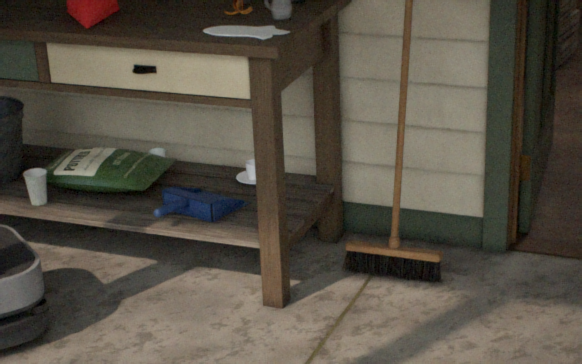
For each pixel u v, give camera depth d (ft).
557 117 17.335
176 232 12.933
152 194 13.864
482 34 12.673
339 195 13.966
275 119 11.894
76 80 12.596
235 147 14.469
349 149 13.887
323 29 12.997
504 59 12.662
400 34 13.027
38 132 15.592
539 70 13.363
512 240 13.816
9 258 12.277
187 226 13.033
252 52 11.478
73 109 15.200
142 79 12.270
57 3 13.292
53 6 13.187
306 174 14.269
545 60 14.313
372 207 14.119
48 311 12.277
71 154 14.243
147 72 12.080
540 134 14.502
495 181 13.300
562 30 19.124
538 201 14.827
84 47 12.380
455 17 12.724
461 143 13.326
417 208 13.856
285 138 14.163
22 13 13.001
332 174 13.741
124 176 13.647
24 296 12.043
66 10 13.002
